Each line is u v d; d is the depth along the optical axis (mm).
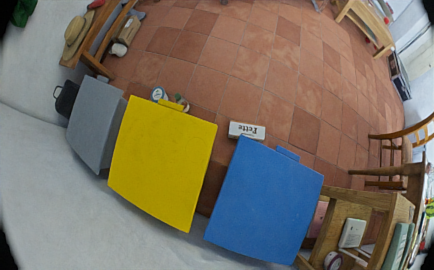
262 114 909
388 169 424
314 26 1043
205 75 950
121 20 884
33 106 370
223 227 408
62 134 614
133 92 940
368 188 809
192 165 437
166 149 444
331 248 393
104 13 587
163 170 435
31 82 303
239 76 947
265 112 911
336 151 868
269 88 936
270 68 958
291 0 1095
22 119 229
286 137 886
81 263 140
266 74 954
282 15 1048
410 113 751
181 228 408
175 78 950
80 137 451
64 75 636
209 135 450
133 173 432
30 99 326
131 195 421
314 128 894
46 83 464
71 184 341
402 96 883
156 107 464
